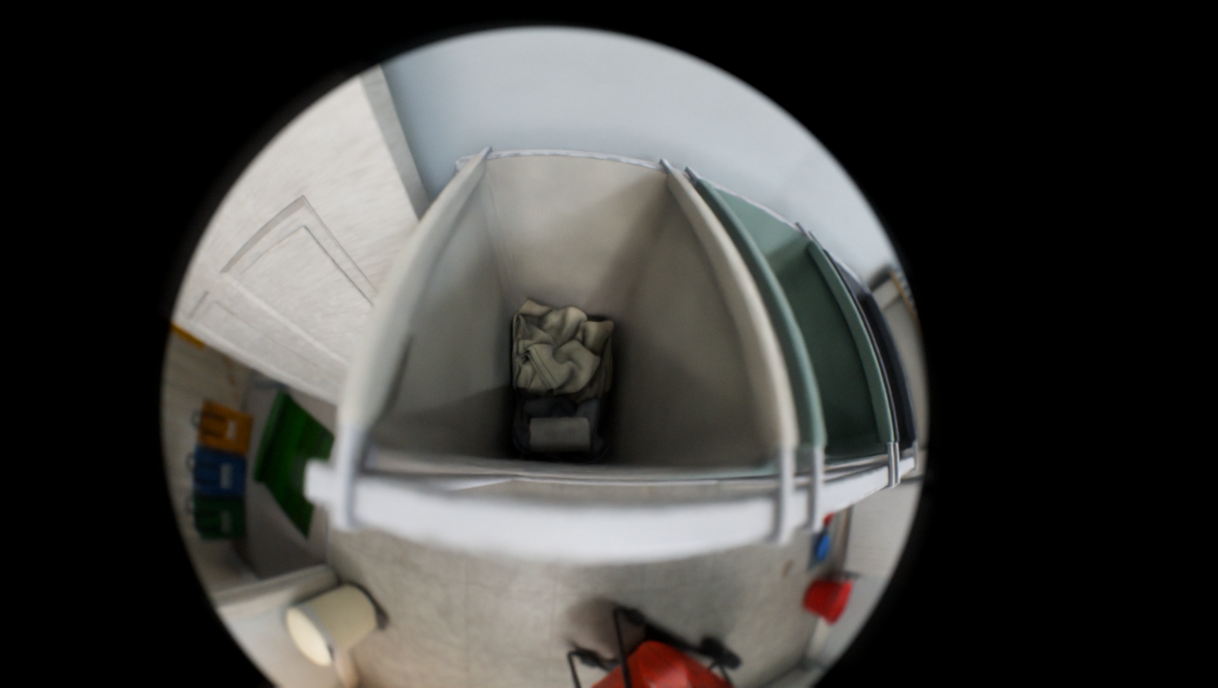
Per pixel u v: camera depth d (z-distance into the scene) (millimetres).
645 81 77
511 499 87
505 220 247
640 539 79
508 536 80
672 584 711
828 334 162
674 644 596
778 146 80
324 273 192
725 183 175
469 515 82
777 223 158
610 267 320
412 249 108
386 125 69
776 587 643
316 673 317
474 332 251
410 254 107
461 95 105
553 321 377
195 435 663
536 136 170
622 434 375
